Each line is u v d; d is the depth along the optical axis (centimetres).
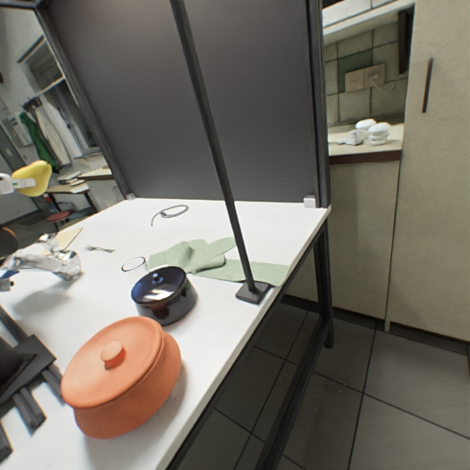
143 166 132.0
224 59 78.5
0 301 77.3
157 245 87.0
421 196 79.4
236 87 81.1
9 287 63.8
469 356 100.8
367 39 109.8
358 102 123.5
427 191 77.7
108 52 103.8
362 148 84.6
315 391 102.4
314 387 103.8
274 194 94.9
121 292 66.4
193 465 90.0
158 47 89.4
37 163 55.7
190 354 44.2
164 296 49.1
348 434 87.7
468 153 67.9
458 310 92.0
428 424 85.1
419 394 93.2
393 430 85.8
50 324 61.2
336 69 121.5
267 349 124.4
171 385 35.5
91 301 65.9
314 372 109.4
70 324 59.4
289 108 75.4
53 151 315.7
